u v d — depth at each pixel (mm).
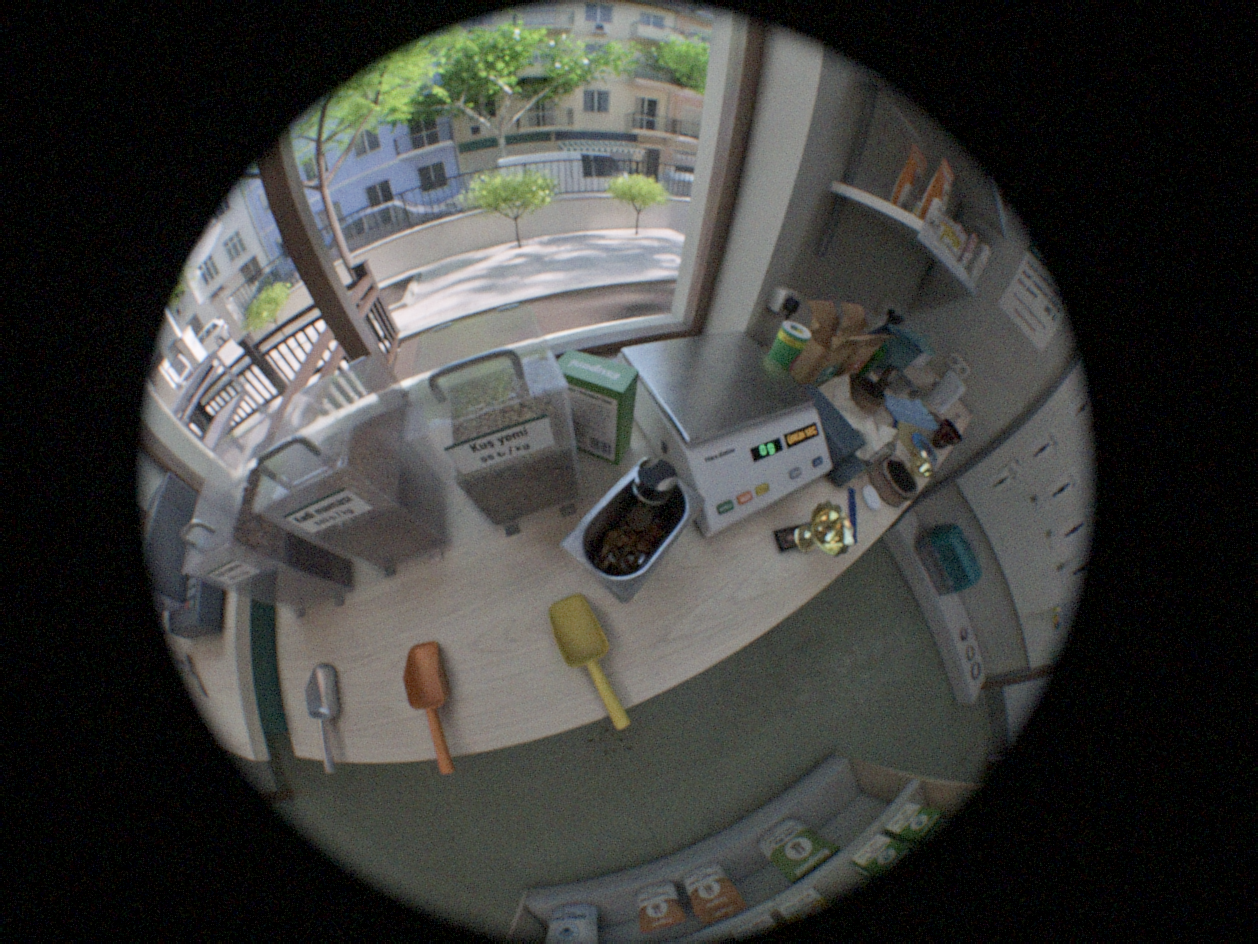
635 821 612
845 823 379
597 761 757
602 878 431
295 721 193
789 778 667
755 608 369
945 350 778
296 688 228
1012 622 498
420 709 249
